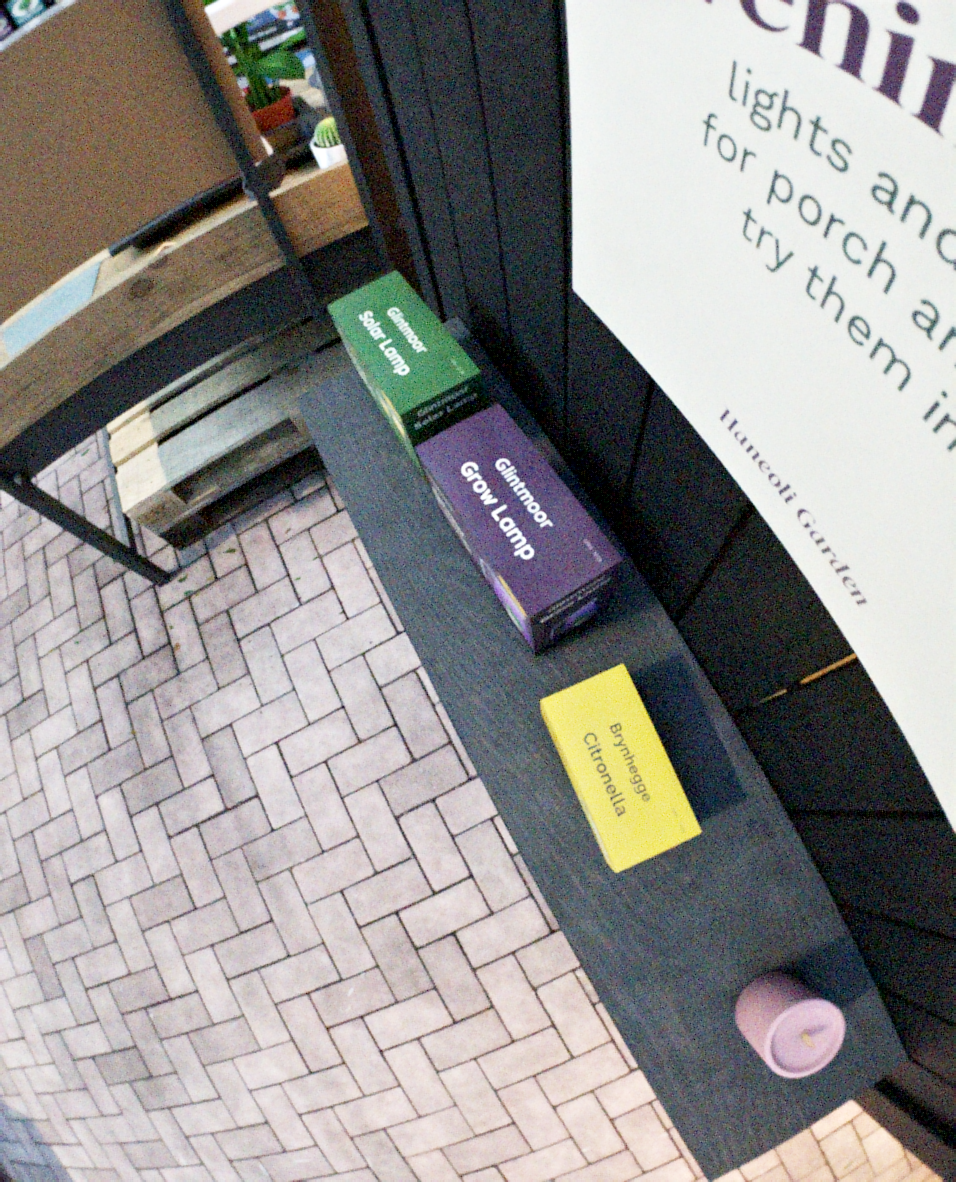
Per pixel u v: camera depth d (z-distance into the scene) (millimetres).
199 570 1697
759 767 495
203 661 1603
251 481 1745
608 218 283
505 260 466
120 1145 1141
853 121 121
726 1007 430
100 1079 1224
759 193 179
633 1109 1100
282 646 1586
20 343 1028
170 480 1465
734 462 306
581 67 214
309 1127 1156
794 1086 391
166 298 924
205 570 1694
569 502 458
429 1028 1228
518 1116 1126
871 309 164
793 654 355
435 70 350
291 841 1415
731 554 376
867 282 159
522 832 506
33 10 1125
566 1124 1105
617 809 433
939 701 222
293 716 1519
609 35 183
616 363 389
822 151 140
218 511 1728
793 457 254
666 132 200
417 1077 1187
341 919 1339
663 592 541
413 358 524
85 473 1901
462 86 334
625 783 439
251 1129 1161
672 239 246
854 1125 965
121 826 1476
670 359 312
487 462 478
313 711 1517
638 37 171
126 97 566
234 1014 1279
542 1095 1139
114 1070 1234
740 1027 408
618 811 433
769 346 228
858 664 288
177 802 1481
